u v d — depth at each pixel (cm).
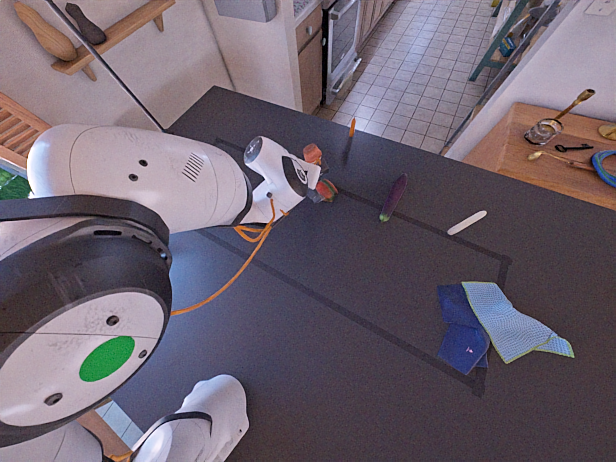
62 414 9.6
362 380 51.6
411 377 51.0
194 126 97.2
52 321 8.7
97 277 10.3
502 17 228.3
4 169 89.7
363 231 67.9
